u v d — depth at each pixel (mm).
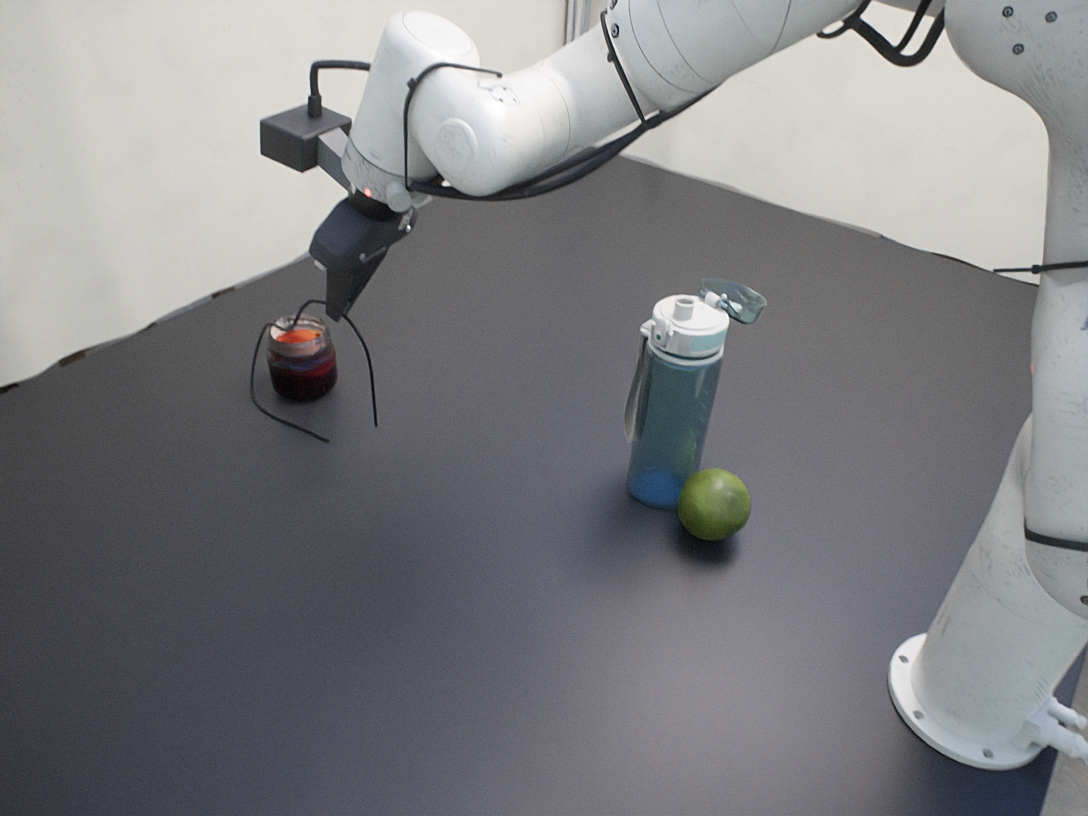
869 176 1425
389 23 626
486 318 1175
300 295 1195
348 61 709
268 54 1103
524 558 834
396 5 1240
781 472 955
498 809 637
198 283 1163
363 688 711
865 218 1463
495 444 966
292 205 1234
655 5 507
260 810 627
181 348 1079
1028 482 552
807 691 733
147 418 968
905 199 1401
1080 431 449
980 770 684
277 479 902
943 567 855
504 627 768
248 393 1015
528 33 1515
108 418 965
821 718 713
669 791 655
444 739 679
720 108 1521
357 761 661
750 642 770
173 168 1066
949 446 1009
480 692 714
